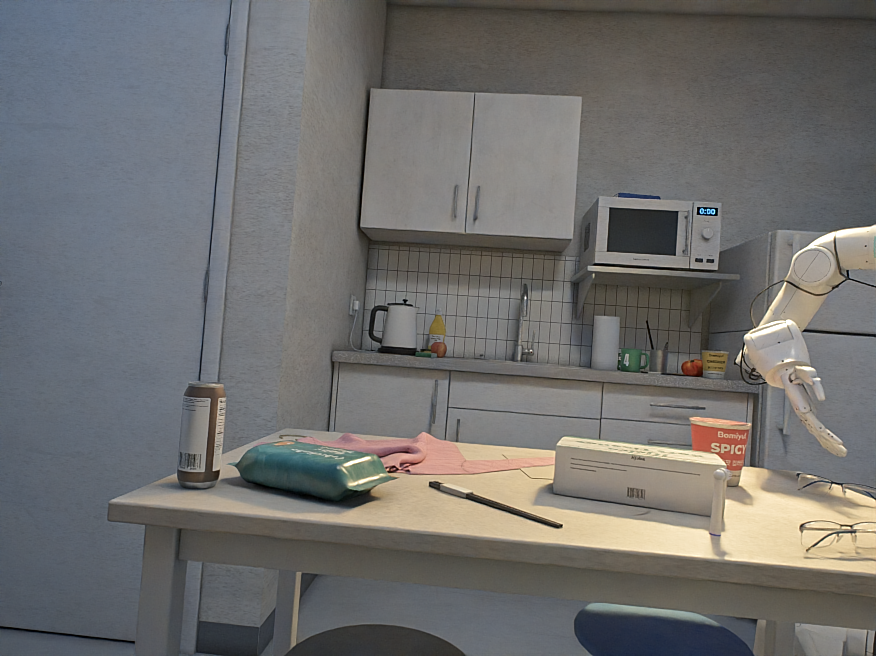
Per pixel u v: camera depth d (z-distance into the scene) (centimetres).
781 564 63.9
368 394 236.4
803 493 102.5
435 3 295.1
